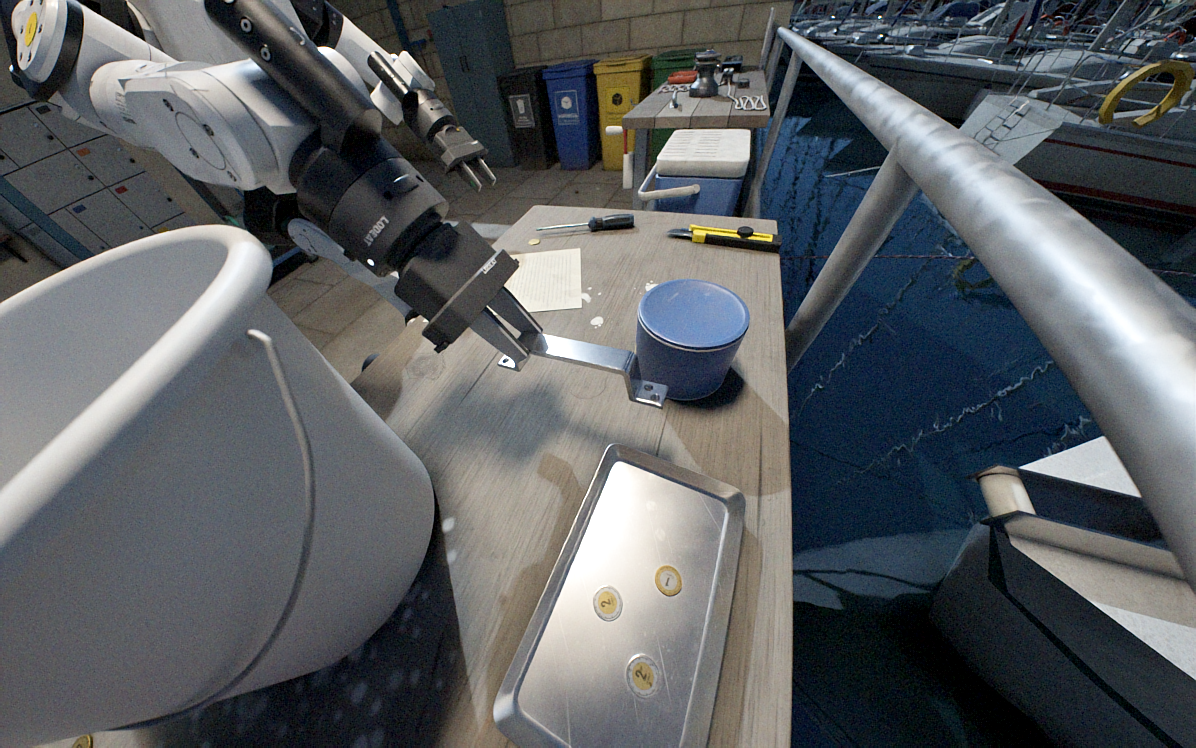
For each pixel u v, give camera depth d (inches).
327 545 6.74
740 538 9.79
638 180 62.45
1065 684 22.91
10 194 54.97
